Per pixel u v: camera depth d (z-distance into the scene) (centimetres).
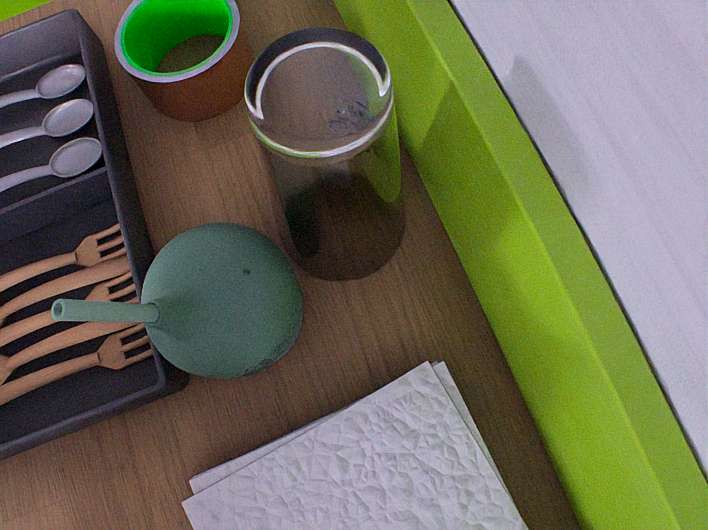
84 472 27.2
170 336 20.7
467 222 26.2
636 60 12.6
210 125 33.6
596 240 18.1
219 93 31.8
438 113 23.9
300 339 29.4
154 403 28.4
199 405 28.3
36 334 29.2
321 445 24.8
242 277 21.4
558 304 18.7
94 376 28.5
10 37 31.8
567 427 22.5
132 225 28.5
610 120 14.7
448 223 29.9
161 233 31.4
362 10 29.6
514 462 27.2
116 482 27.1
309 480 24.3
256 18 36.3
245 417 28.1
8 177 30.9
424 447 24.7
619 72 13.4
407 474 24.3
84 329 28.1
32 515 26.5
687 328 14.7
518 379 27.6
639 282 16.4
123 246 30.8
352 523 23.7
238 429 27.9
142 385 28.3
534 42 17.0
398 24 24.2
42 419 27.7
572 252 18.3
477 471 24.3
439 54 20.9
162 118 33.9
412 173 32.4
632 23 12.2
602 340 17.4
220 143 33.2
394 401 25.4
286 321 22.5
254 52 35.3
